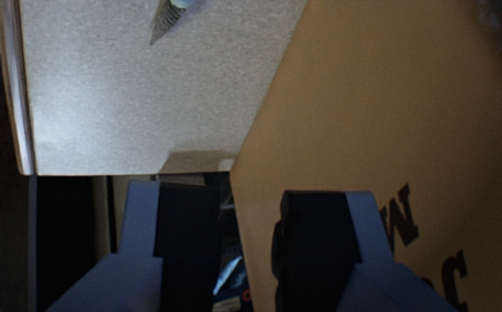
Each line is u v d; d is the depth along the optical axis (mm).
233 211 905
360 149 211
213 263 75
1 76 1538
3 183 1330
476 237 140
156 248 76
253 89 316
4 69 278
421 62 174
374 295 71
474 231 141
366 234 79
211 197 86
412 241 171
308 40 263
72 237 2797
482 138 142
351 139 218
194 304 80
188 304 80
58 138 330
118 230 946
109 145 342
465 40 151
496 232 132
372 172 201
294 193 87
